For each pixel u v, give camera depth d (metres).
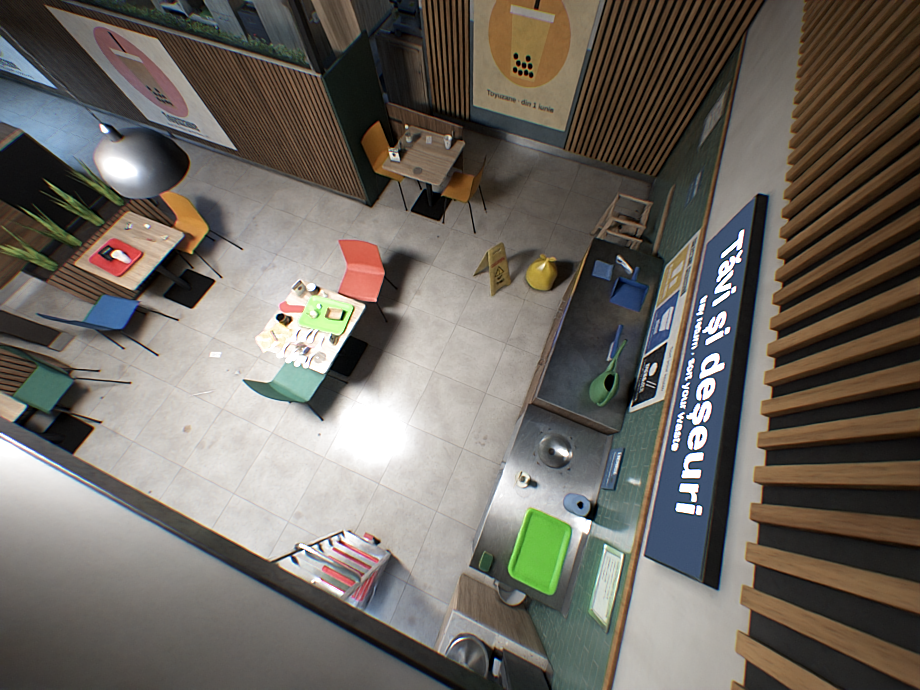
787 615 0.764
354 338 3.638
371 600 2.790
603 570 1.731
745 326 1.335
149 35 3.290
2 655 0.392
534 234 4.182
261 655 0.560
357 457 3.204
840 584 0.689
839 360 0.883
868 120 1.107
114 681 0.419
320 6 3.070
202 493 3.083
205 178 4.498
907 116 0.980
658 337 2.210
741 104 2.410
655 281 2.656
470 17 3.681
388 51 4.309
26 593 0.482
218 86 3.512
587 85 3.799
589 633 1.628
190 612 0.583
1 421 0.946
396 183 4.481
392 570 2.869
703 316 1.644
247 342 3.633
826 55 1.523
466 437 3.277
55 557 0.570
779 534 0.888
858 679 0.629
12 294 3.827
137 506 0.825
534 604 2.578
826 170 1.257
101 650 0.450
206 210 4.298
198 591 0.643
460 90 4.424
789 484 0.896
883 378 0.760
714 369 1.382
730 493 1.114
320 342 2.819
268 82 3.214
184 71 3.517
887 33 1.202
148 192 1.376
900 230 0.857
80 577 0.552
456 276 3.952
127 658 0.455
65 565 0.562
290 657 0.584
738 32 2.971
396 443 3.253
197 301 3.796
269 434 3.279
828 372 0.931
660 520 1.343
